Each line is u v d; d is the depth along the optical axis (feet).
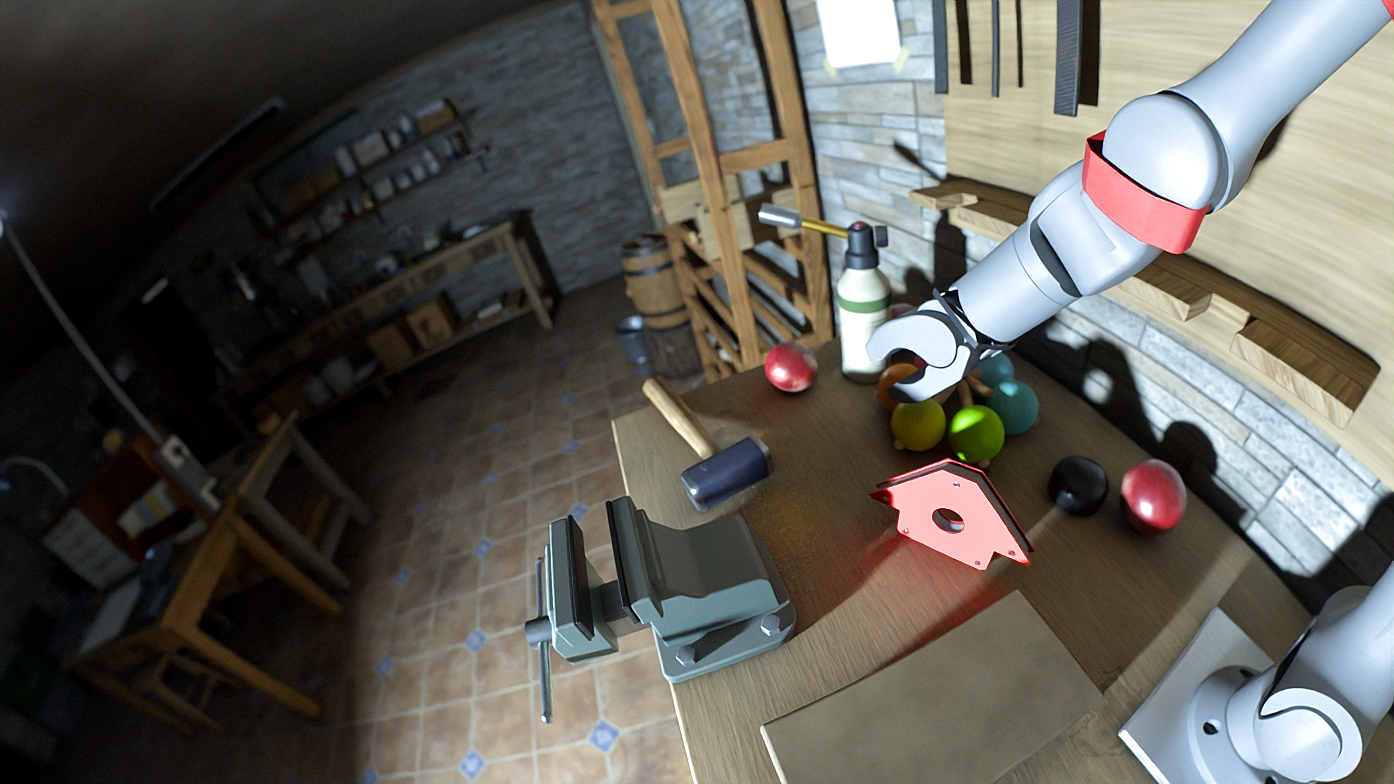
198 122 4.491
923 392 1.215
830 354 2.094
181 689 5.398
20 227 2.517
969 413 1.328
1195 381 0.935
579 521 5.917
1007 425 1.360
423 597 5.653
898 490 1.208
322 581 6.520
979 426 1.288
